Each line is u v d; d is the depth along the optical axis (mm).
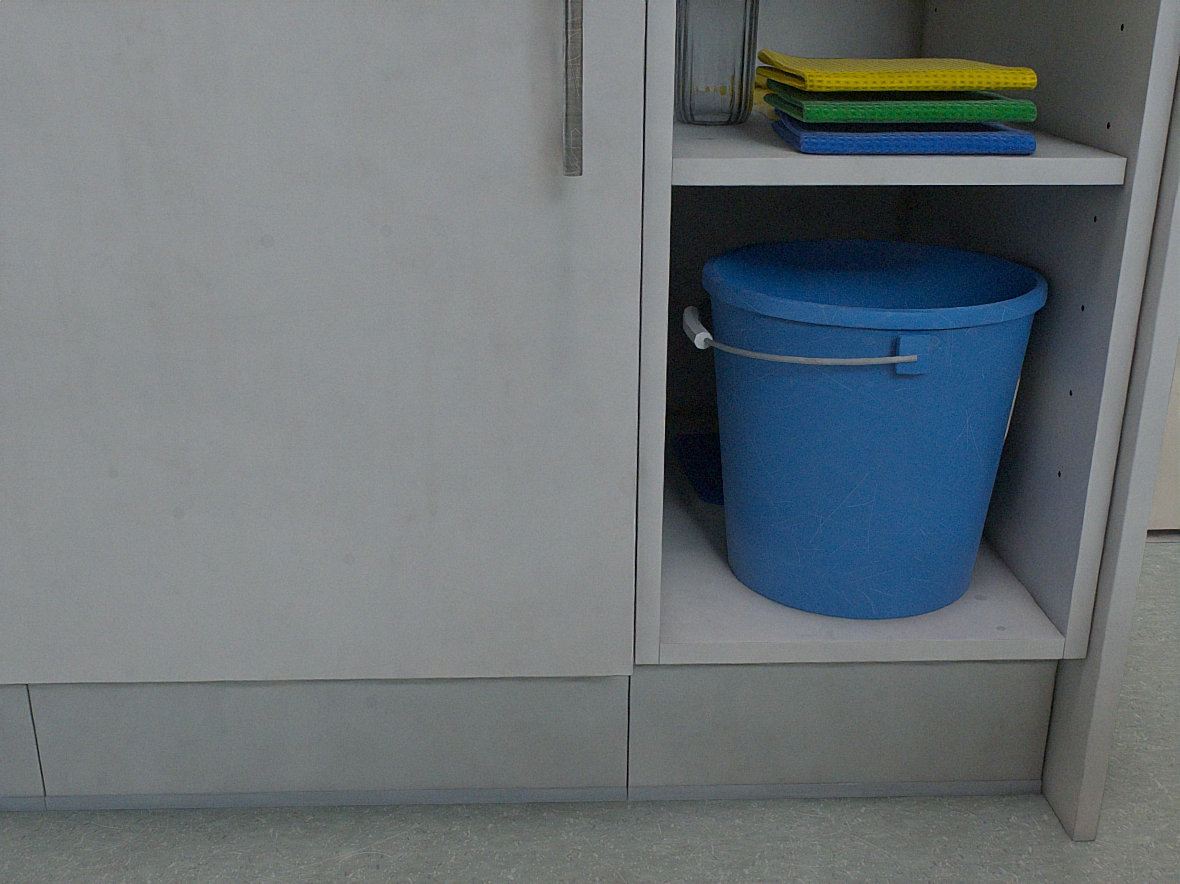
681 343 1416
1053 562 985
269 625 916
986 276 1053
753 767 1046
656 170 833
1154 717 1172
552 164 810
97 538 888
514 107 798
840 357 902
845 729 1037
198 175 806
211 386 853
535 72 791
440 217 820
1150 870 971
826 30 1307
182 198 810
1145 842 1003
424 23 779
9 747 1018
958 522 973
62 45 777
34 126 792
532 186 815
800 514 968
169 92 788
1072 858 984
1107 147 885
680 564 1081
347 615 915
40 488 874
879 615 987
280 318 839
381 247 825
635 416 870
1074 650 967
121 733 1017
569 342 851
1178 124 825
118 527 886
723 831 1014
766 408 952
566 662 934
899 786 1055
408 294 836
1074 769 996
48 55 778
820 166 848
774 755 1043
